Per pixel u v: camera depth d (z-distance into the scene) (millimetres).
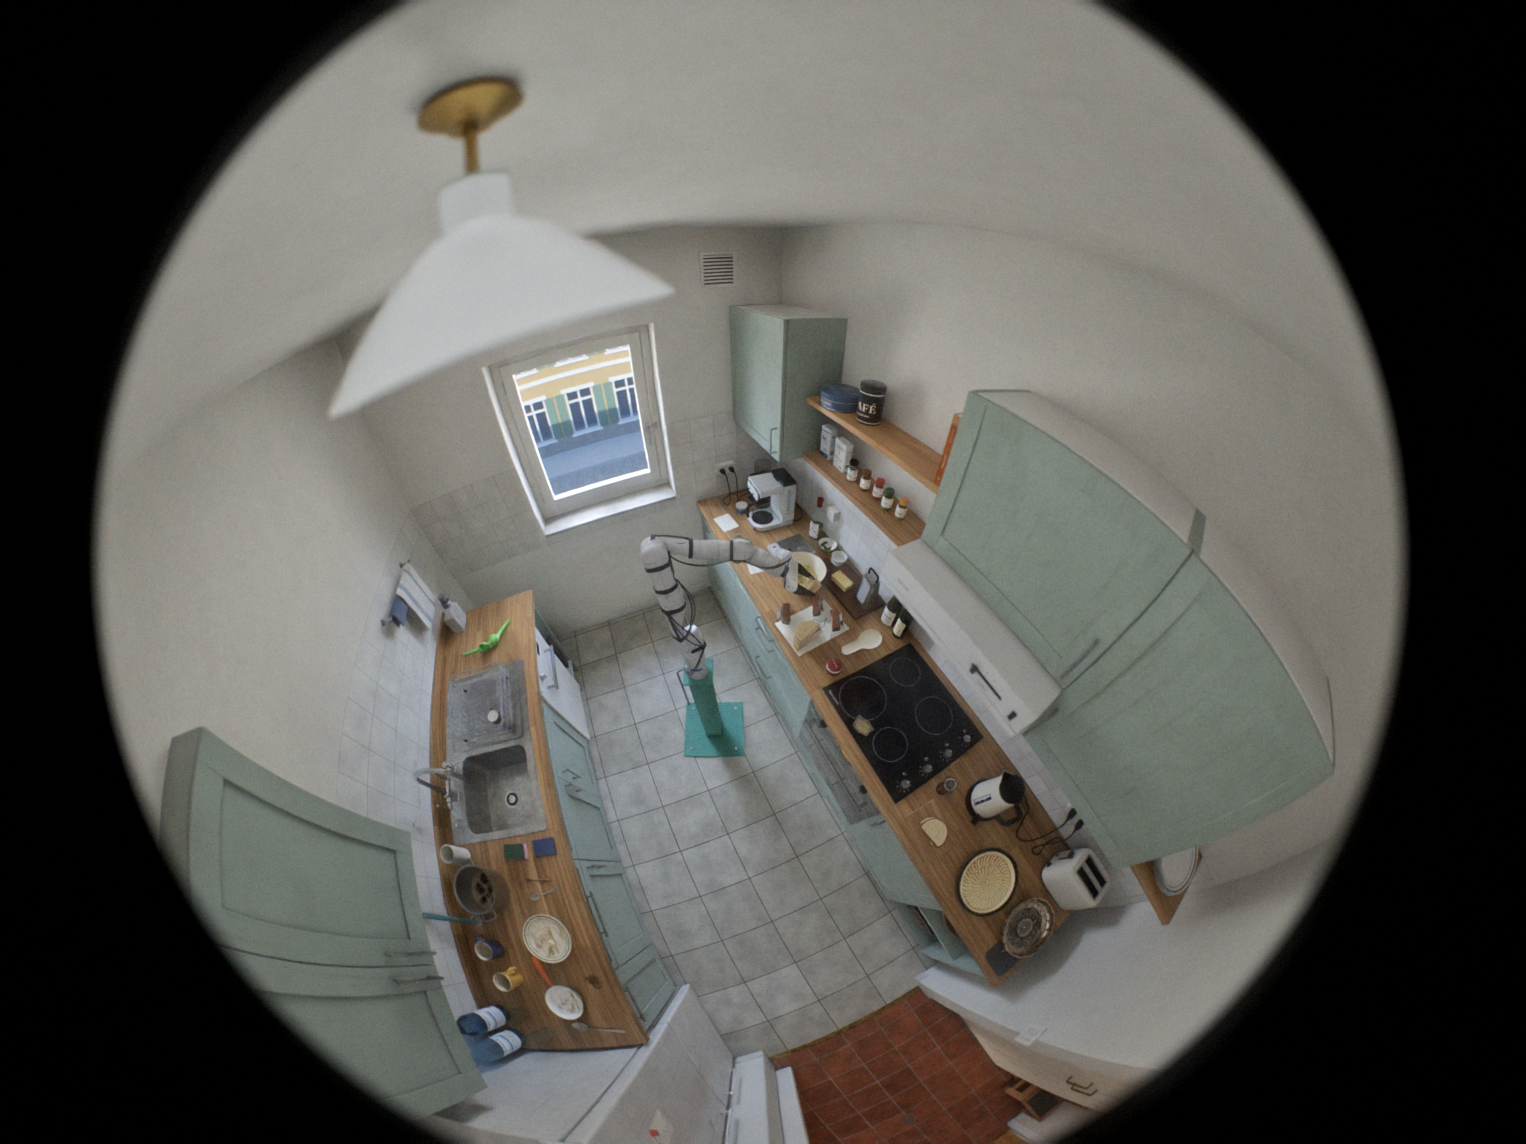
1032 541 679
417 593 1388
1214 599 283
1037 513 647
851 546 1997
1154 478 493
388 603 1189
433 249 138
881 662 1583
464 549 1897
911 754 1266
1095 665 558
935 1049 571
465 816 993
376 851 393
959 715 1364
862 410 1341
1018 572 737
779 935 1306
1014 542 728
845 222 1086
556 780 1310
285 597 547
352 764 633
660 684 2476
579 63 82
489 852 912
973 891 816
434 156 128
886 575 1044
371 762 733
